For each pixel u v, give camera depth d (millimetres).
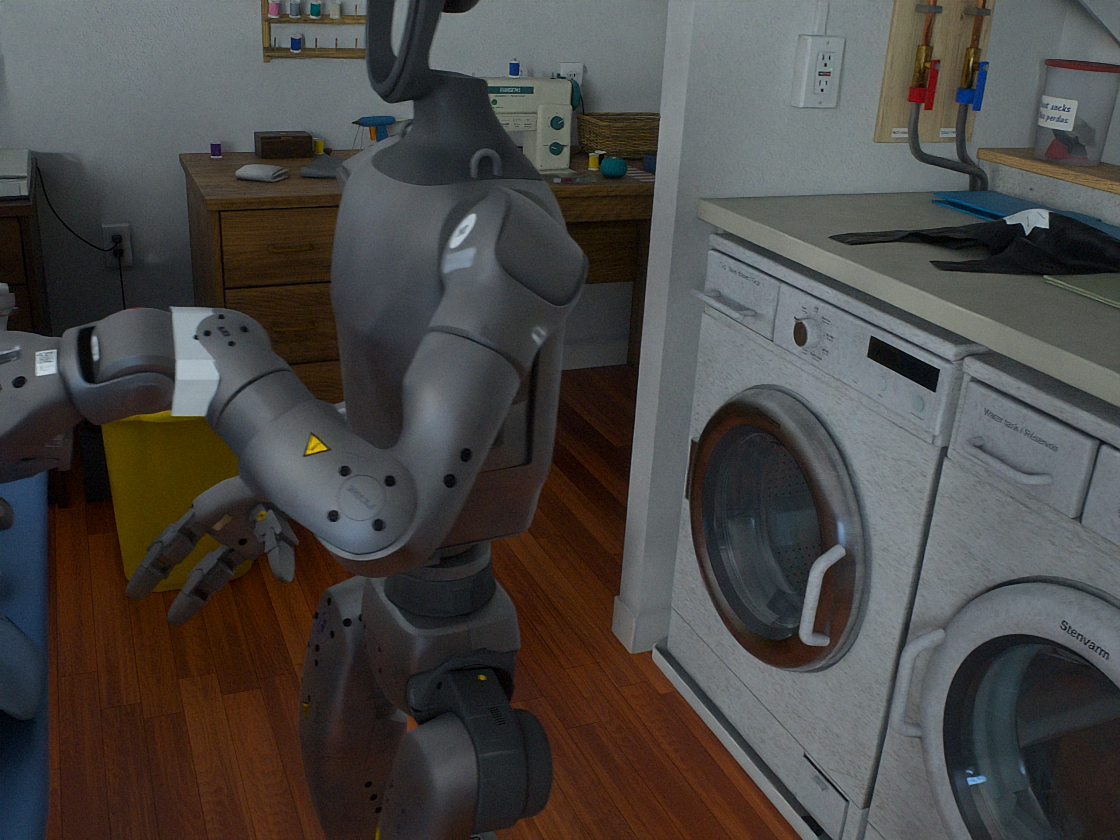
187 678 2047
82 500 2672
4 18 2687
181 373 643
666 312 1925
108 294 3036
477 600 926
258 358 656
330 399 2764
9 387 631
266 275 2583
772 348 1727
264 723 1941
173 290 3102
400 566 633
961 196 1908
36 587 711
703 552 1906
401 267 746
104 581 2340
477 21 3151
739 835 1746
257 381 647
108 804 1733
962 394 1357
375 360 792
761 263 1722
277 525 1038
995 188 2029
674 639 2143
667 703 2054
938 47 1924
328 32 3004
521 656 2171
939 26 1908
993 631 1284
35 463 694
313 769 1078
